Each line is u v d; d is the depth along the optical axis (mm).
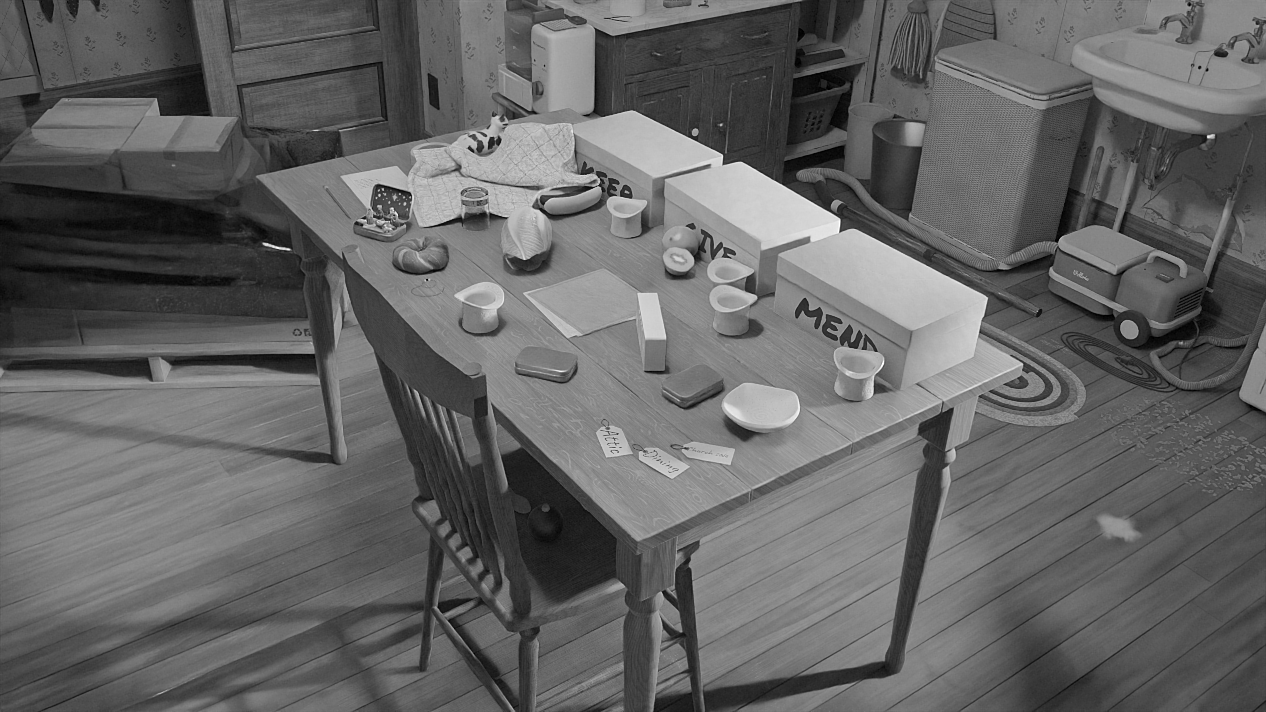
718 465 1682
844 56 4335
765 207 2160
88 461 2840
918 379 1880
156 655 2322
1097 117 3746
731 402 1775
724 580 2555
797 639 2413
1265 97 2987
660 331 1866
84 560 2543
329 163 2551
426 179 2479
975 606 2511
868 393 1834
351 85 4067
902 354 1831
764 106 4034
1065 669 2366
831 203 4166
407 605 2460
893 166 4128
